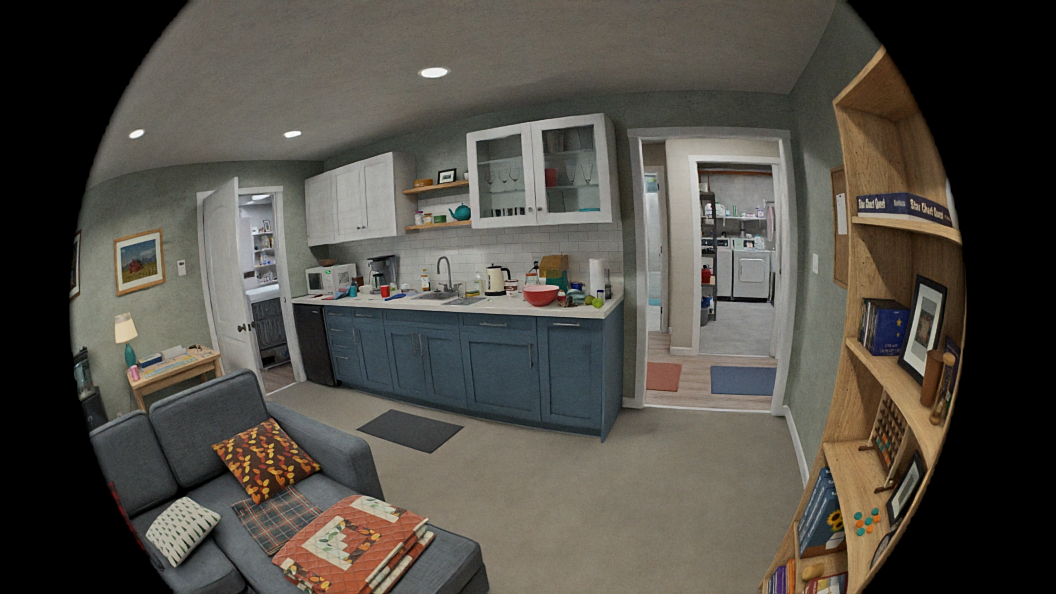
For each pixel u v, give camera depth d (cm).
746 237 678.0
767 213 633.6
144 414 106.0
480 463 243.8
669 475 210.6
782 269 345.4
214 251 264.5
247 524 109.8
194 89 122.5
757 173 631.9
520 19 144.3
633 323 292.8
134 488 81.2
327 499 136.7
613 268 290.4
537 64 203.0
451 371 301.0
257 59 126.4
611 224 284.1
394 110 266.9
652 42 163.9
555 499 202.7
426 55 175.9
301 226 384.5
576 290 264.0
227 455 132.4
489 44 170.8
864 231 76.9
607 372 252.8
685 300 399.8
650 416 287.1
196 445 126.9
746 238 678.4
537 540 170.5
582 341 250.6
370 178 334.1
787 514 149.0
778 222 341.0
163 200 225.5
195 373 223.8
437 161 336.6
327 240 374.1
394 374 328.6
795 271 229.5
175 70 90.4
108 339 172.0
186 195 249.7
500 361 279.9
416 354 312.2
